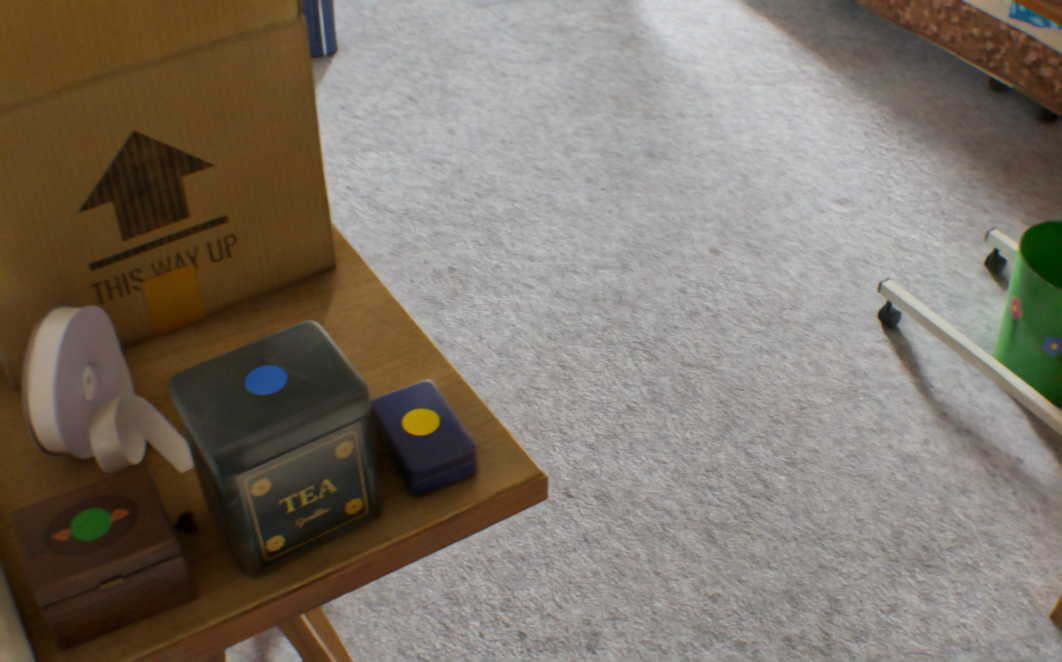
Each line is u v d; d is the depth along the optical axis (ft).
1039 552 5.674
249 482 2.327
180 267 3.059
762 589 5.523
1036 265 6.644
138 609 2.379
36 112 2.562
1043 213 8.087
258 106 2.920
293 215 3.184
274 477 2.363
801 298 7.271
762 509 5.920
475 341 6.920
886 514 5.889
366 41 10.021
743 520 5.863
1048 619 5.346
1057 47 8.477
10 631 2.283
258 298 3.276
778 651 5.244
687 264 7.530
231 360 2.437
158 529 2.343
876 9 9.964
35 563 2.259
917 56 9.990
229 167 2.972
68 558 2.273
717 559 5.668
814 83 9.514
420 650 5.239
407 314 3.226
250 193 3.057
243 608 2.450
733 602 5.464
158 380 3.005
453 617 5.387
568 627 5.351
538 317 7.098
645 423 6.401
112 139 2.722
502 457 2.810
